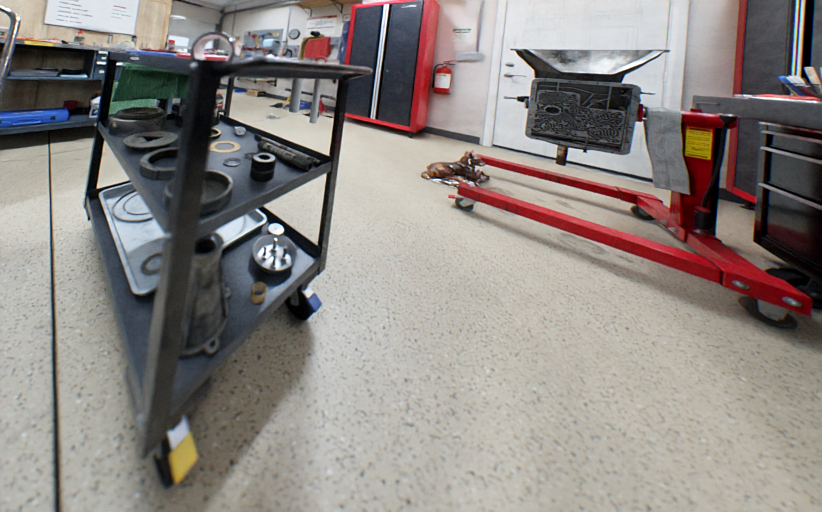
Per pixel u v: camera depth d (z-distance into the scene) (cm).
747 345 61.0
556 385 49.8
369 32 277.0
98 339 51.6
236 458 37.5
